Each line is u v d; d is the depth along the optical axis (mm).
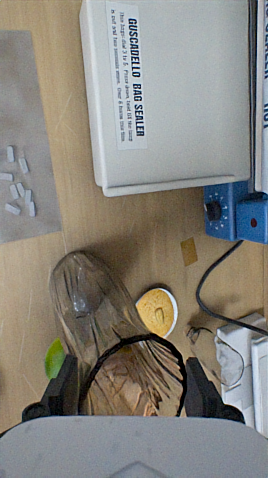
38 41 286
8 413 316
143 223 355
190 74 277
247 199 335
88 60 276
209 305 412
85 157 318
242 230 320
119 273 350
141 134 264
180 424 90
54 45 292
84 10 267
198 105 284
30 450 80
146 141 267
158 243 367
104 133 250
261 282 448
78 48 302
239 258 424
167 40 264
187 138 284
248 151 316
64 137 306
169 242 373
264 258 445
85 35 276
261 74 290
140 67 256
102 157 253
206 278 404
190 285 395
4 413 315
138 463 76
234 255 420
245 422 433
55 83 297
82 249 328
